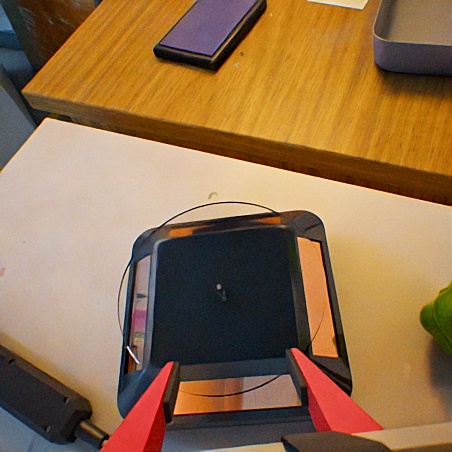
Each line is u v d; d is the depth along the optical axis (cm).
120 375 23.0
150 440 11.0
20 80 200.2
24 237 32.5
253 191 31.3
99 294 28.8
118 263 29.9
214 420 21.1
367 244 27.6
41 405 23.5
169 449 23.1
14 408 23.6
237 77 41.3
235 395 21.1
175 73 43.1
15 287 30.2
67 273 30.1
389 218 28.3
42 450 24.1
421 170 32.3
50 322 28.3
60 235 32.0
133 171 34.3
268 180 31.6
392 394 22.8
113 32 48.8
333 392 12.2
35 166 36.4
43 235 32.3
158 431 12.1
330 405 11.5
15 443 24.6
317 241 25.2
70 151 36.7
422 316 22.2
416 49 35.0
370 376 23.4
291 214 26.3
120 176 34.2
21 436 24.7
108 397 25.1
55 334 27.8
